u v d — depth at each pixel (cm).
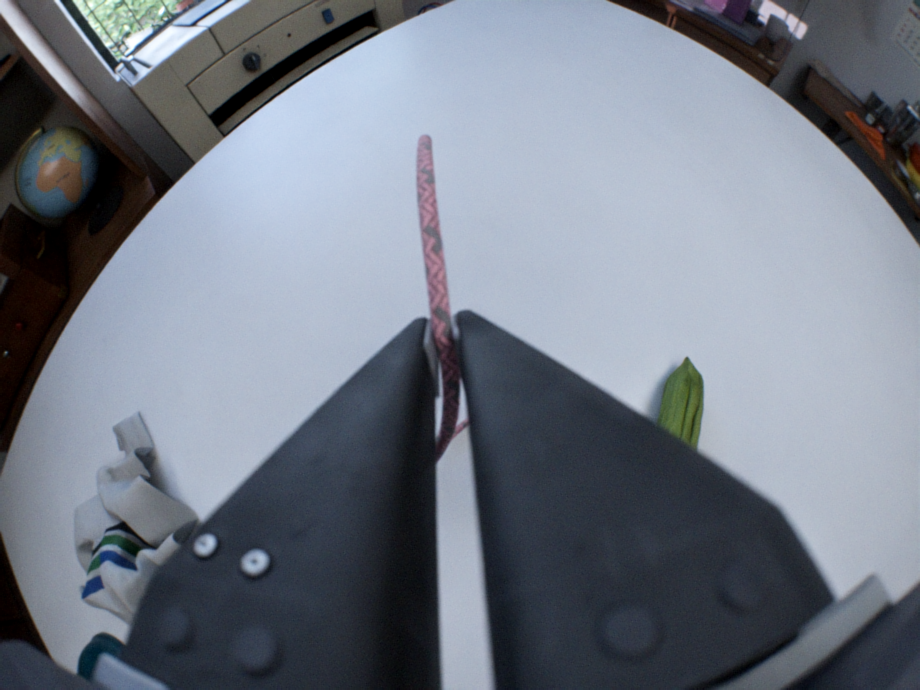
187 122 45.1
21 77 24.3
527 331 27.2
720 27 65.6
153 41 40.5
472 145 33.3
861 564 16.4
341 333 28.5
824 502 19.8
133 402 28.5
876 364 22.3
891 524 16.5
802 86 78.6
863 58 43.2
